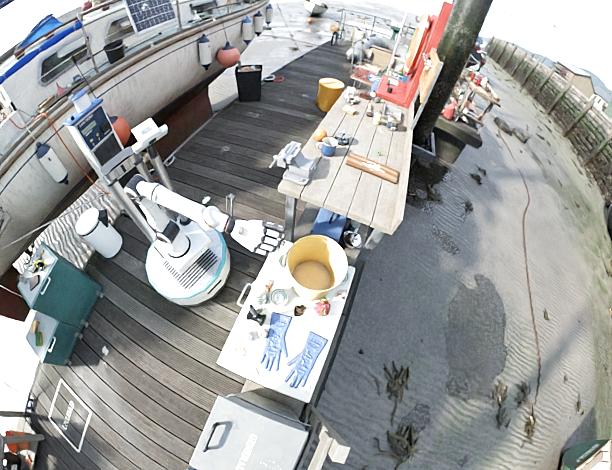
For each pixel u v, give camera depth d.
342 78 3.709
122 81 1.429
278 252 1.305
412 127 1.352
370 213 1.092
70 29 0.656
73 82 1.057
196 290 1.418
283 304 1.151
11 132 0.753
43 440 0.767
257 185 2.202
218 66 2.801
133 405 1.198
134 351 1.386
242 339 1.070
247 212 2.046
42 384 1.021
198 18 1.886
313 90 3.299
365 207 1.106
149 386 1.292
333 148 1.197
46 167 1.071
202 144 2.438
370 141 1.373
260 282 1.016
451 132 3.586
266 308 1.155
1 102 0.649
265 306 1.159
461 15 1.352
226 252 1.604
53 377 1.092
